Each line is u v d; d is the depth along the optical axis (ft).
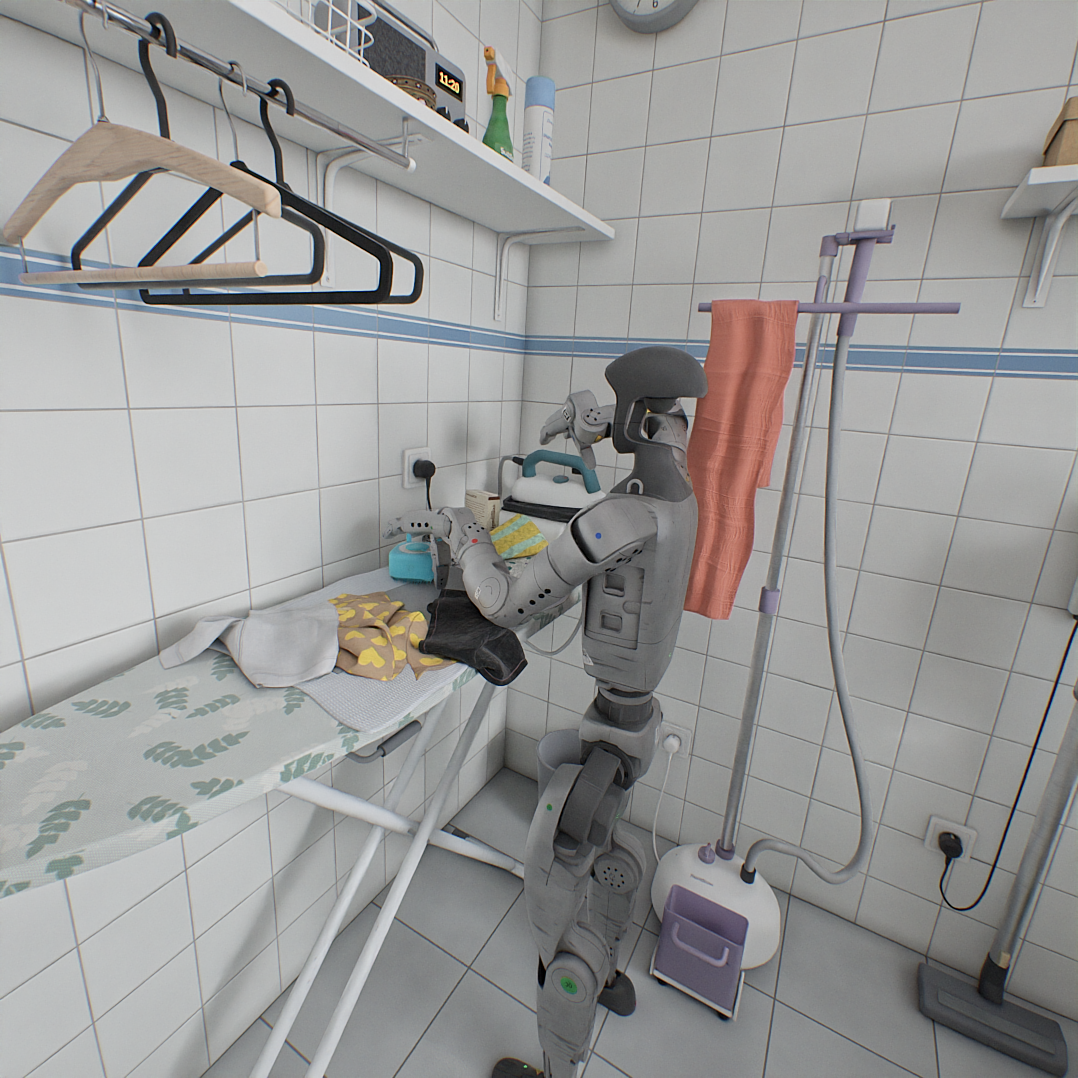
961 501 3.721
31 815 1.575
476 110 3.996
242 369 2.835
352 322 3.380
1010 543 3.637
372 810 3.022
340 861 4.125
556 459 4.409
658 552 2.395
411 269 3.724
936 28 3.348
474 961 4.120
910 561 3.929
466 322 4.320
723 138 3.998
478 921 4.422
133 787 1.699
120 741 1.894
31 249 2.060
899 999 4.058
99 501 2.387
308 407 3.218
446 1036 3.648
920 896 4.321
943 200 3.478
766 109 3.839
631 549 2.223
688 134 4.103
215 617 2.574
